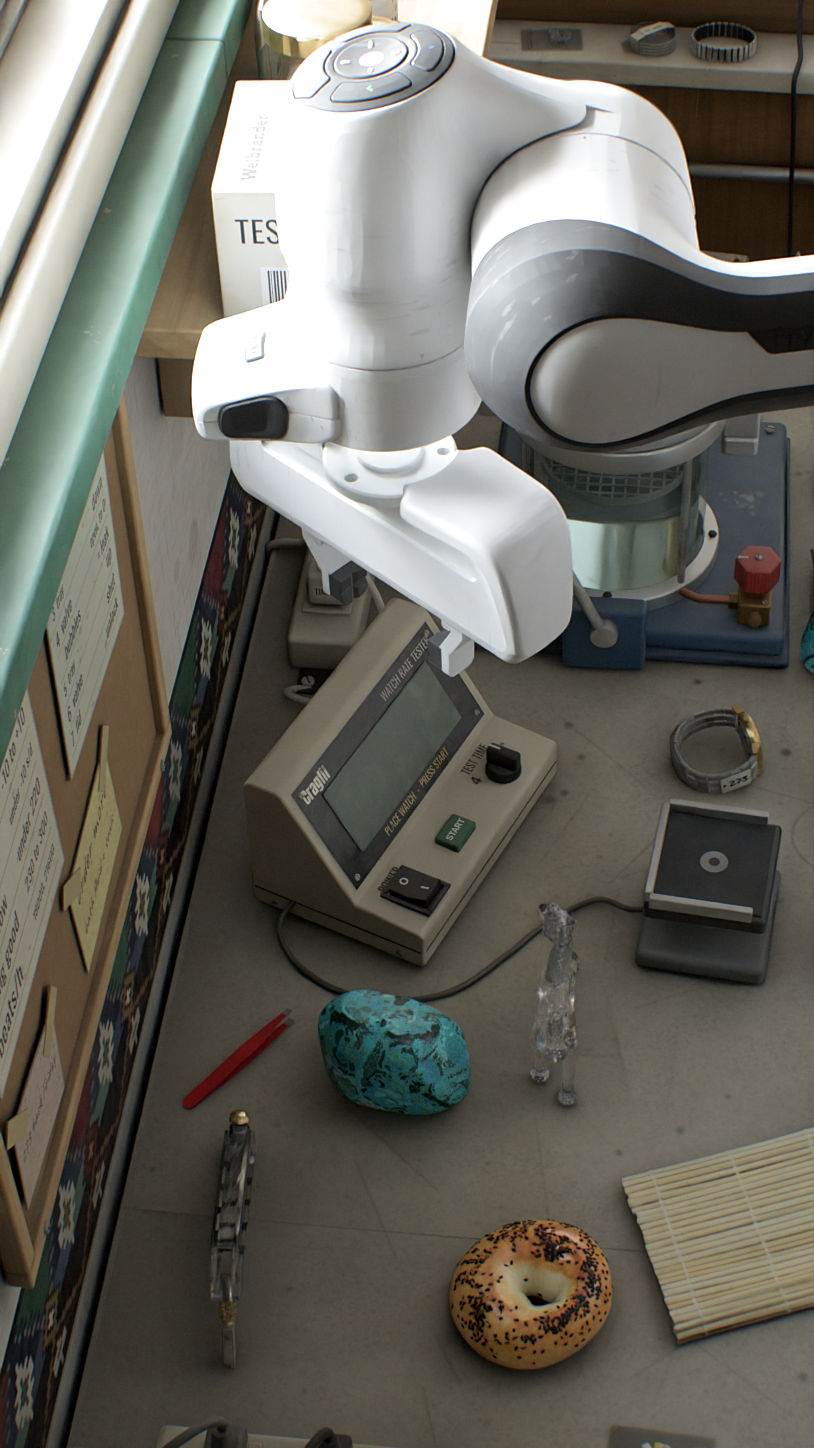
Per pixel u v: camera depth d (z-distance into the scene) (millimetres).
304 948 1610
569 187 966
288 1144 1500
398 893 1581
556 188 967
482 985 1584
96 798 1321
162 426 1486
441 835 1616
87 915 1316
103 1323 1413
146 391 1434
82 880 1299
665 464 1688
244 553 1802
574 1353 1391
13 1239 1189
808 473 1936
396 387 1052
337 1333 1405
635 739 1735
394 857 1608
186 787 1636
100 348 1158
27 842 1182
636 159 987
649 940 1582
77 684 1259
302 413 1072
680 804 1592
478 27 1509
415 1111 1489
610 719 1750
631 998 1573
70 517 1091
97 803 1324
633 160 985
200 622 1649
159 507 1493
